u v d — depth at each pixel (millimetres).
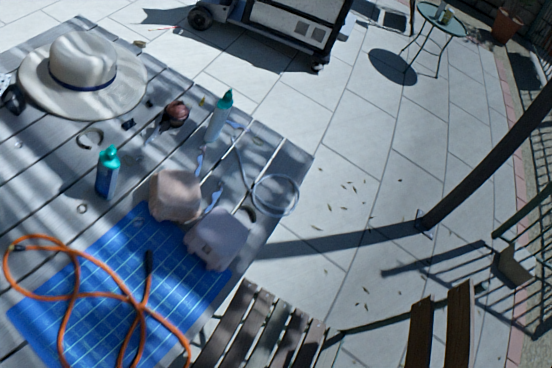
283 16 2013
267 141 784
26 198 727
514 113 1357
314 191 1355
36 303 547
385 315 831
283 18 2019
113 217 678
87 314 526
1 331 511
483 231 901
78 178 763
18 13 2706
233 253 519
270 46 2233
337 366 754
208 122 853
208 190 702
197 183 646
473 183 820
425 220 1040
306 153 738
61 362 462
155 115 888
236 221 570
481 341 549
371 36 2245
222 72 2062
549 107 515
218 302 513
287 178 691
